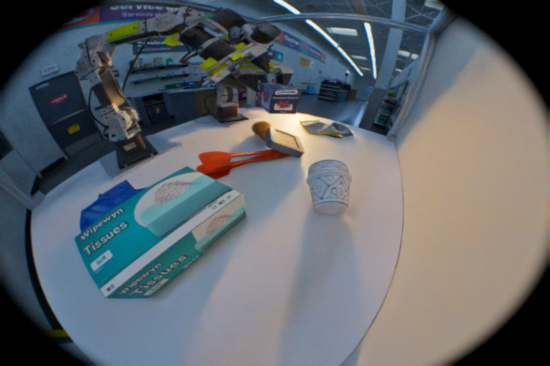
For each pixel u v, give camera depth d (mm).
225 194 193
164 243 133
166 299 136
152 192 186
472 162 119
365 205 292
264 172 359
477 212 90
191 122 649
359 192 322
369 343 77
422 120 339
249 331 114
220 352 82
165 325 103
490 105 67
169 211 165
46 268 91
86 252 101
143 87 2324
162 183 201
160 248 128
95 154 1869
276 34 202
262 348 93
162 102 2747
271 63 298
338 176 249
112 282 86
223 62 229
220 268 187
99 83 175
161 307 125
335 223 257
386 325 90
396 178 376
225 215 191
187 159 391
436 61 199
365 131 683
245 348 91
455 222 121
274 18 344
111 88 217
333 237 235
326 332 111
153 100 2641
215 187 201
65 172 1448
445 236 126
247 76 301
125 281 92
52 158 1432
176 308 128
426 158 270
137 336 73
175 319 114
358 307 138
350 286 167
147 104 2503
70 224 190
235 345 94
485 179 90
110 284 83
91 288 110
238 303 148
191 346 83
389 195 319
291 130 582
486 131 88
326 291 163
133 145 369
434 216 171
